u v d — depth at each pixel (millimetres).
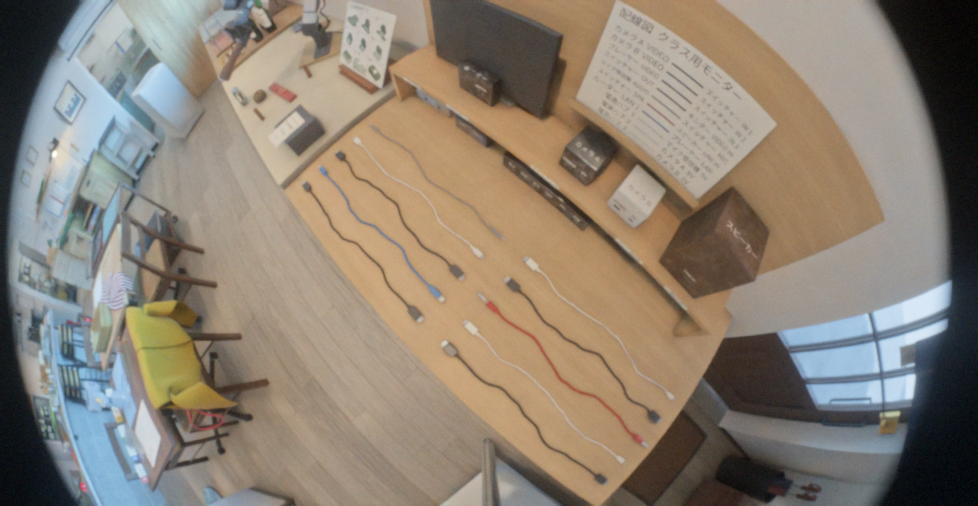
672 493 1057
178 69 1543
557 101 578
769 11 140
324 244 687
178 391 624
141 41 1189
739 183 360
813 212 245
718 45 231
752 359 805
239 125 1810
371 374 1303
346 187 731
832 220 213
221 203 1594
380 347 1342
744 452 1026
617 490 1101
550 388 590
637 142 463
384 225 698
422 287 655
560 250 677
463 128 758
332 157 761
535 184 692
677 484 1073
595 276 658
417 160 749
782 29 143
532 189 721
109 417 771
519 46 450
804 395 559
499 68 538
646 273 658
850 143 139
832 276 270
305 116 697
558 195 661
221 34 1115
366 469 1158
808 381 531
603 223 545
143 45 1275
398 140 770
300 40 952
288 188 737
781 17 130
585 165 518
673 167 437
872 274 163
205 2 1231
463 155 751
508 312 638
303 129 687
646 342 611
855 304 220
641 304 637
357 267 669
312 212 713
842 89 108
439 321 634
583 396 582
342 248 683
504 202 711
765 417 855
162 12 836
